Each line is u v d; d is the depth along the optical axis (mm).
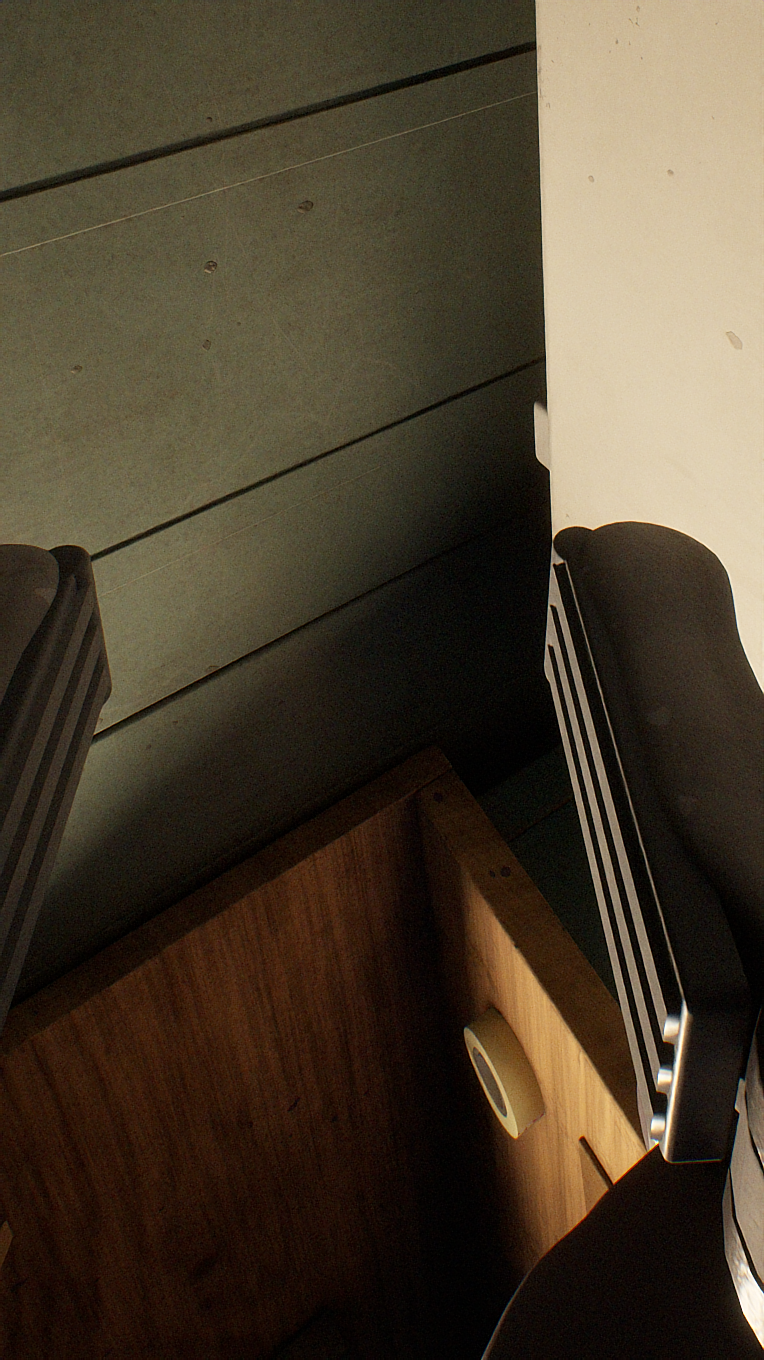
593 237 423
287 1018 706
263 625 605
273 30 469
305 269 527
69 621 83
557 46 404
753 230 345
